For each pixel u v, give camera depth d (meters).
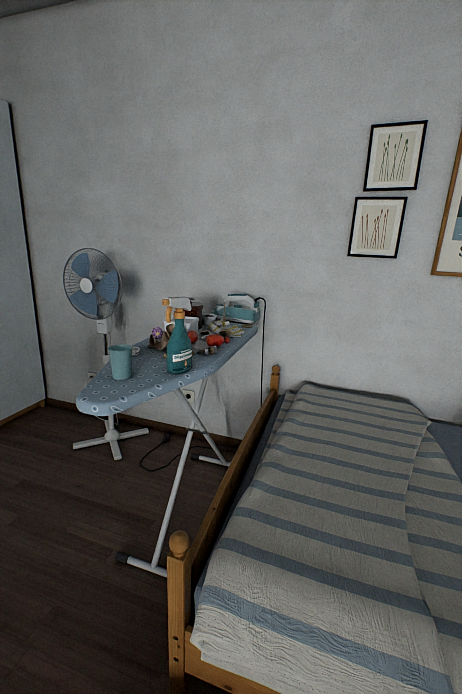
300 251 1.708
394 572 0.754
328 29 1.441
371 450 1.216
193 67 1.651
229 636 0.667
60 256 2.198
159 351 1.168
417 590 0.715
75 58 1.830
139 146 1.840
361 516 0.911
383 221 1.551
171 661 0.842
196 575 0.865
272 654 0.641
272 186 1.672
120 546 1.402
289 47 1.502
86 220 2.066
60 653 1.031
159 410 2.257
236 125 1.655
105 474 1.834
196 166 1.768
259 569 0.746
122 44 1.732
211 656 0.687
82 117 1.904
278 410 1.711
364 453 1.197
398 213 1.523
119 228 2.007
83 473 1.835
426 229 1.510
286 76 1.534
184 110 1.716
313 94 1.518
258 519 0.887
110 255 2.074
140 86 1.756
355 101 1.474
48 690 0.945
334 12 1.419
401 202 1.509
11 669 0.988
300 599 0.691
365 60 1.427
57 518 1.531
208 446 2.126
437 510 0.987
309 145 1.575
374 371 1.740
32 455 1.972
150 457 1.994
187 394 2.151
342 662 0.617
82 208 2.054
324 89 1.500
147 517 1.556
